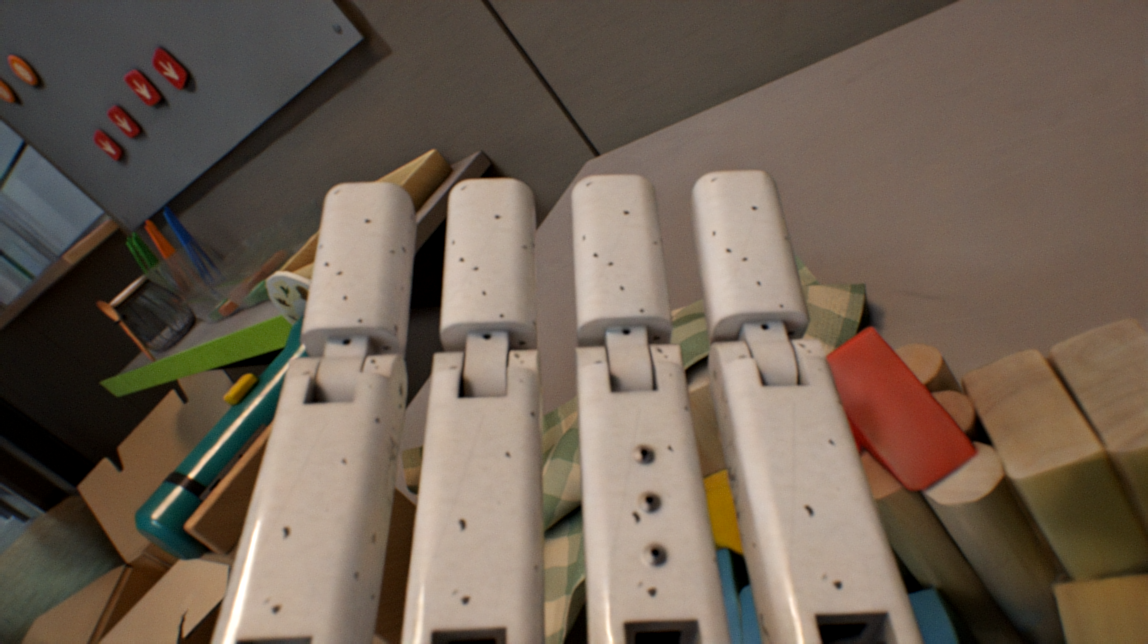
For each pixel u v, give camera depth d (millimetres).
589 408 100
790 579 84
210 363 1138
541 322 616
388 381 105
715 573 86
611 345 110
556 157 909
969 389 206
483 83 876
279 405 102
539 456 97
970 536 192
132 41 1096
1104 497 179
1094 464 174
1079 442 177
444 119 948
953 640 203
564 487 391
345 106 1015
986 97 458
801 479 92
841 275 418
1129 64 400
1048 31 470
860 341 204
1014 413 193
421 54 887
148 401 2547
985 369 208
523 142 915
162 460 1705
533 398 102
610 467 94
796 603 82
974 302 344
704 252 119
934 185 426
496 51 835
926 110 490
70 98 1292
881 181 462
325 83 999
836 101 580
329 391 105
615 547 87
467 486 92
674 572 85
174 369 1236
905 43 579
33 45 1223
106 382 1486
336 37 906
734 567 267
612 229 118
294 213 1269
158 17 1030
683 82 758
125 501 1717
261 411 351
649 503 90
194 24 1007
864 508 90
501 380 106
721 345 109
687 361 283
